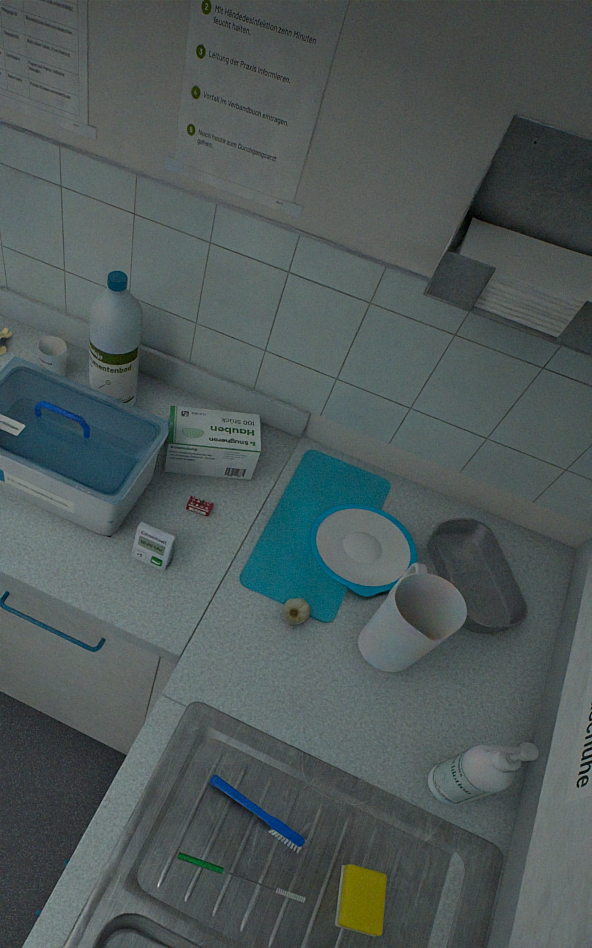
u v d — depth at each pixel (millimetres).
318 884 892
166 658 1061
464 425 1100
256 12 779
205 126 905
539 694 1054
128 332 1094
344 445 1253
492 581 1149
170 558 1100
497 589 1141
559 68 703
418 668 1058
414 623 1055
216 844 906
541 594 1147
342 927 863
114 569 1097
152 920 849
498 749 792
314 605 1093
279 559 1130
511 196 811
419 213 875
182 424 1153
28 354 1317
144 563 1107
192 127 914
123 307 1068
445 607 979
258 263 1031
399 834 934
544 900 292
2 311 1355
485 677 1060
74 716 1687
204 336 1191
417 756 987
